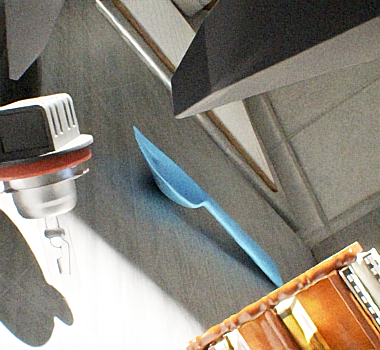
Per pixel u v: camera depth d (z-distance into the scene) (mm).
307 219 641
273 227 508
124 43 449
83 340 191
